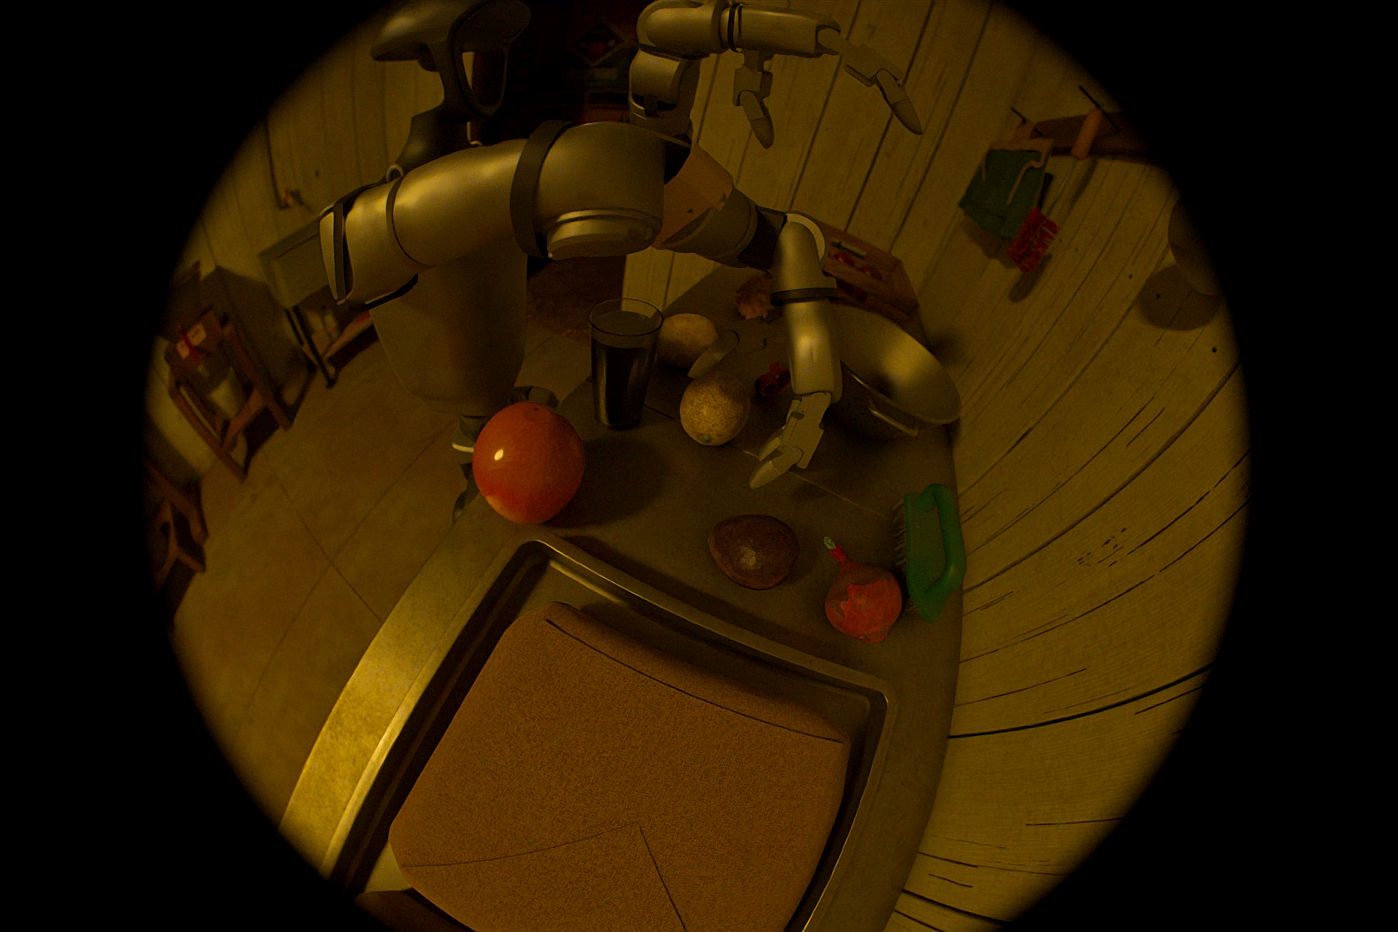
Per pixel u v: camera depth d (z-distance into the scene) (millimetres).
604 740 172
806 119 705
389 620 221
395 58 91
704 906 105
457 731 152
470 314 272
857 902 130
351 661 698
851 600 268
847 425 485
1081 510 214
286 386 1210
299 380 1262
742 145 841
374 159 1045
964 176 620
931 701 268
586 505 339
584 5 992
